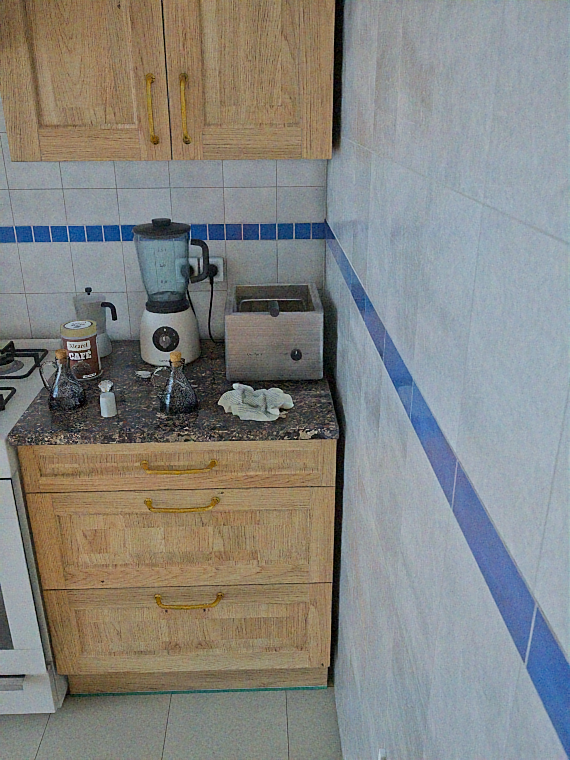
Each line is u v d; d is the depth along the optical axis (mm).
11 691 1771
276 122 1519
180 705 1886
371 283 1144
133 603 1713
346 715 1633
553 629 438
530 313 466
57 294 1988
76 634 1751
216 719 1843
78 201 1887
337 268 1657
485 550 568
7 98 1473
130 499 1592
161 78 1468
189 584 1695
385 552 1055
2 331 2027
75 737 1793
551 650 439
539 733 464
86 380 1754
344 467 1584
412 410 839
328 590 1717
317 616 1749
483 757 587
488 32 541
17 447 1528
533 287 461
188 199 1895
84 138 1511
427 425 763
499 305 527
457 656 662
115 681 1899
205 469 1524
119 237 1926
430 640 772
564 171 410
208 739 1786
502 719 537
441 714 728
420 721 830
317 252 1966
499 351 529
